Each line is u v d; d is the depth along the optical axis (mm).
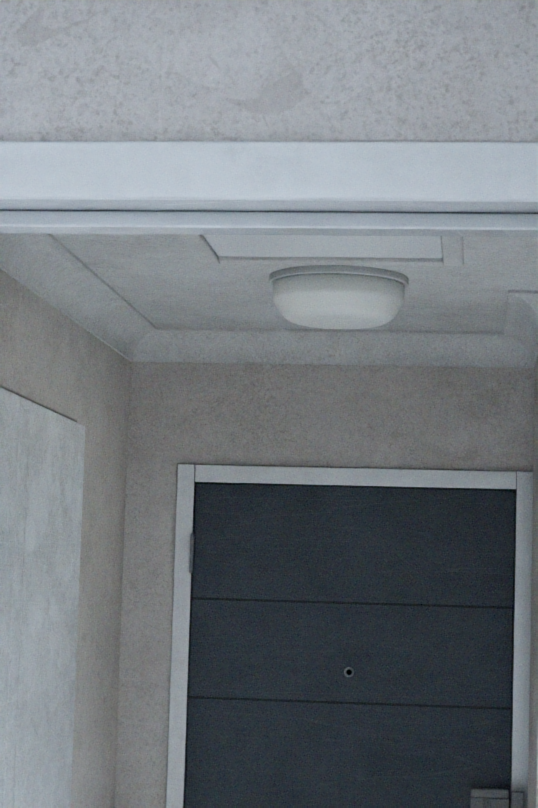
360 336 4638
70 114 1389
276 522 4652
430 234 1396
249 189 1354
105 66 1390
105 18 1394
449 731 4546
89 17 1396
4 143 1380
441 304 4185
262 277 3906
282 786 4577
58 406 3938
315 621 4613
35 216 1411
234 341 4697
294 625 4618
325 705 4587
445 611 4579
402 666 4577
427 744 4548
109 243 3579
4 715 3441
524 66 1353
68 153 1373
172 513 4695
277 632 4621
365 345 4662
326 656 4601
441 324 4484
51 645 3812
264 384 4705
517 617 4556
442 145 1342
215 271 3851
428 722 4554
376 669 4583
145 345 4732
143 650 4664
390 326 4542
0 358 3450
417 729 4555
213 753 4606
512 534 4582
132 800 4626
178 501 4684
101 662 4443
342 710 4581
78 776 4202
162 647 4660
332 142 1352
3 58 1400
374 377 4675
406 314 4346
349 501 4637
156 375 4739
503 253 3558
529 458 4608
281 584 4633
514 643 4550
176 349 4727
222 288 4060
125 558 4696
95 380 4316
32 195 1373
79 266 3796
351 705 4580
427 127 1357
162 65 1385
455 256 3541
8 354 3509
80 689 4209
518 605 4559
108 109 1386
